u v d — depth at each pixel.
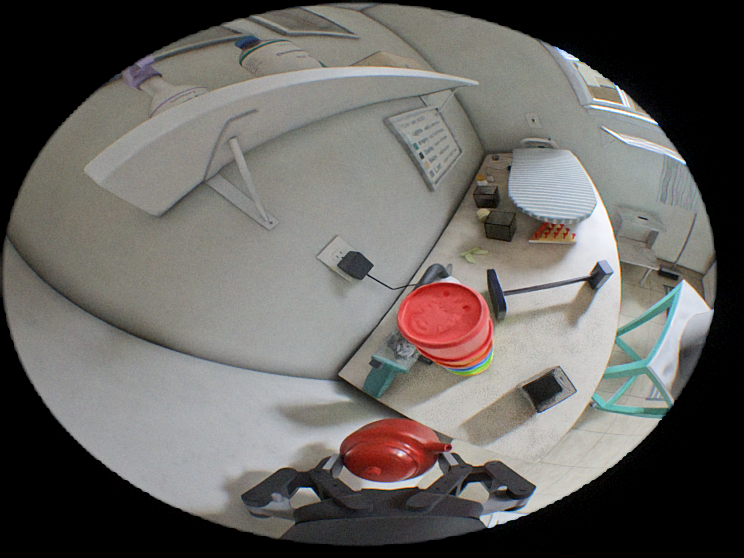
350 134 0.333
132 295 0.177
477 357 0.191
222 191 0.229
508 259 0.468
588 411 0.363
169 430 0.071
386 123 0.375
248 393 0.230
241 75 0.129
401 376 0.409
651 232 0.395
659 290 0.385
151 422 0.065
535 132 0.567
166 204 0.160
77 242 0.098
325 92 0.108
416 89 0.245
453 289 0.151
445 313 0.140
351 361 0.500
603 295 0.258
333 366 0.491
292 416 0.220
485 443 0.202
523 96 0.369
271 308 0.340
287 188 0.298
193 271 0.238
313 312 0.405
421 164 0.482
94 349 0.084
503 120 0.612
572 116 0.297
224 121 0.073
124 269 0.164
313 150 0.299
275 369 0.371
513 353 0.320
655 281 0.436
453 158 0.625
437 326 0.136
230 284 0.282
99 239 0.126
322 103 0.149
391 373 0.362
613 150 0.285
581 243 0.357
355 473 0.076
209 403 0.154
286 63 0.084
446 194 0.651
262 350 0.343
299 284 0.367
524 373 0.278
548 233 0.406
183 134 0.056
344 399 0.378
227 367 0.277
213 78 0.104
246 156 0.232
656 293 0.403
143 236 0.175
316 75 0.067
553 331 0.297
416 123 0.439
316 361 0.446
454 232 0.634
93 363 0.068
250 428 0.146
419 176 0.521
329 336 0.453
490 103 0.535
